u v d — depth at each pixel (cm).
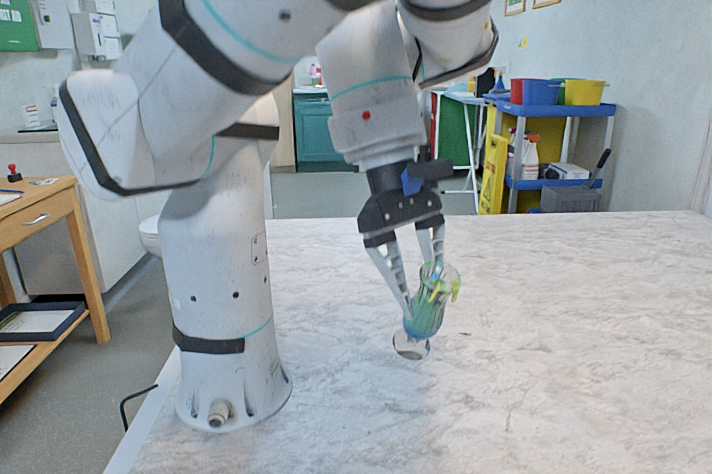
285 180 477.7
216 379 55.6
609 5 246.4
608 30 248.3
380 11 47.9
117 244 228.5
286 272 99.3
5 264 204.1
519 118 229.5
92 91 37.8
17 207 146.4
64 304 194.3
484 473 50.5
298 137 484.1
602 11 253.4
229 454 53.3
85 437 152.1
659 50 208.1
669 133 203.5
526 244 112.8
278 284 94.1
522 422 57.6
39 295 226.3
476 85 337.1
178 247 49.9
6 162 193.0
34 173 195.2
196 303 52.1
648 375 65.6
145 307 233.7
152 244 222.2
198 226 49.2
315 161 500.5
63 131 42.7
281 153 497.4
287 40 30.3
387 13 48.5
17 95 213.7
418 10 44.9
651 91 214.8
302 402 61.5
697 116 186.5
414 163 47.9
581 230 121.5
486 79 336.2
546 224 126.1
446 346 73.2
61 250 208.3
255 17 28.5
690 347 71.8
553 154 278.4
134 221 247.8
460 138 460.1
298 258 106.3
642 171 223.4
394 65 48.5
